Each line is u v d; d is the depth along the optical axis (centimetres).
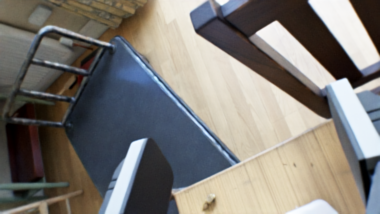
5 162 238.8
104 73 171.7
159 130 142.4
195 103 169.4
